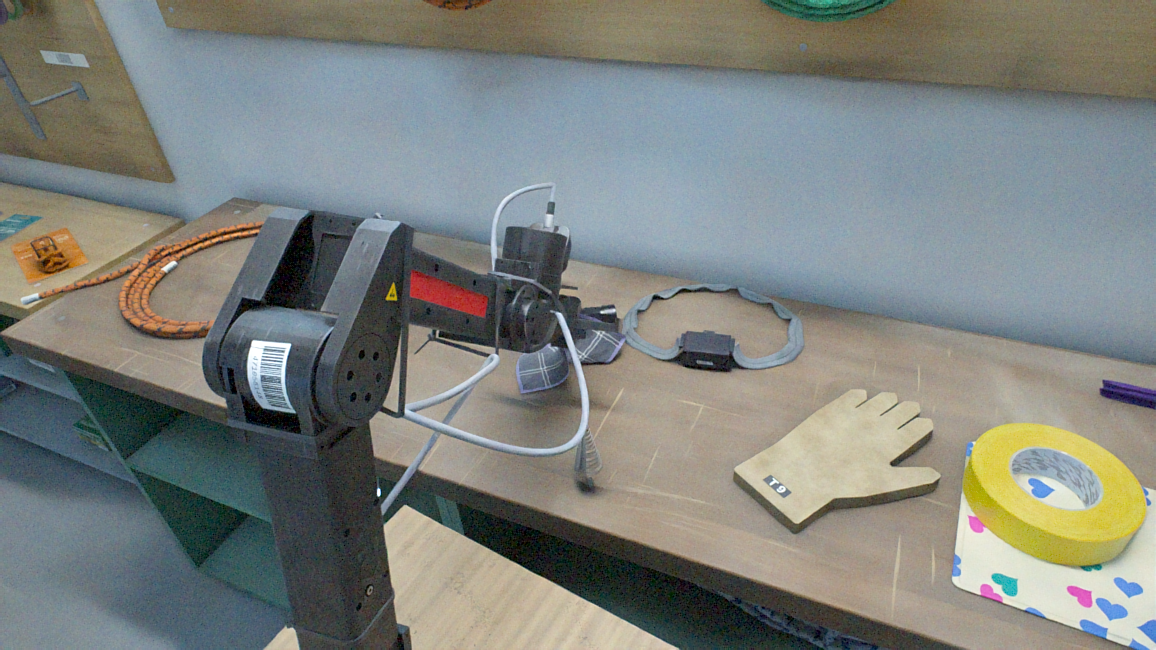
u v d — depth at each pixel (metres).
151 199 1.556
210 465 1.236
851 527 0.702
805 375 0.884
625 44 0.898
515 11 0.932
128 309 1.066
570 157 1.052
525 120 1.046
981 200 0.852
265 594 1.399
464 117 1.088
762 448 0.792
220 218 1.325
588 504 0.744
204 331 1.019
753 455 0.784
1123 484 0.675
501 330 0.600
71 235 1.475
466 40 0.986
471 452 0.813
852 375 0.879
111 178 1.571
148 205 1.574
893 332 0.942
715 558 0.683
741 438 0.806
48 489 1.798
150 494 1.320
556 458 0.798
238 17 1.128
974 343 0.914
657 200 1.035
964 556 0.666
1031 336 0.926
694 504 0.736
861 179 0.896
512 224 1.175
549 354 0.939
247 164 1.357
